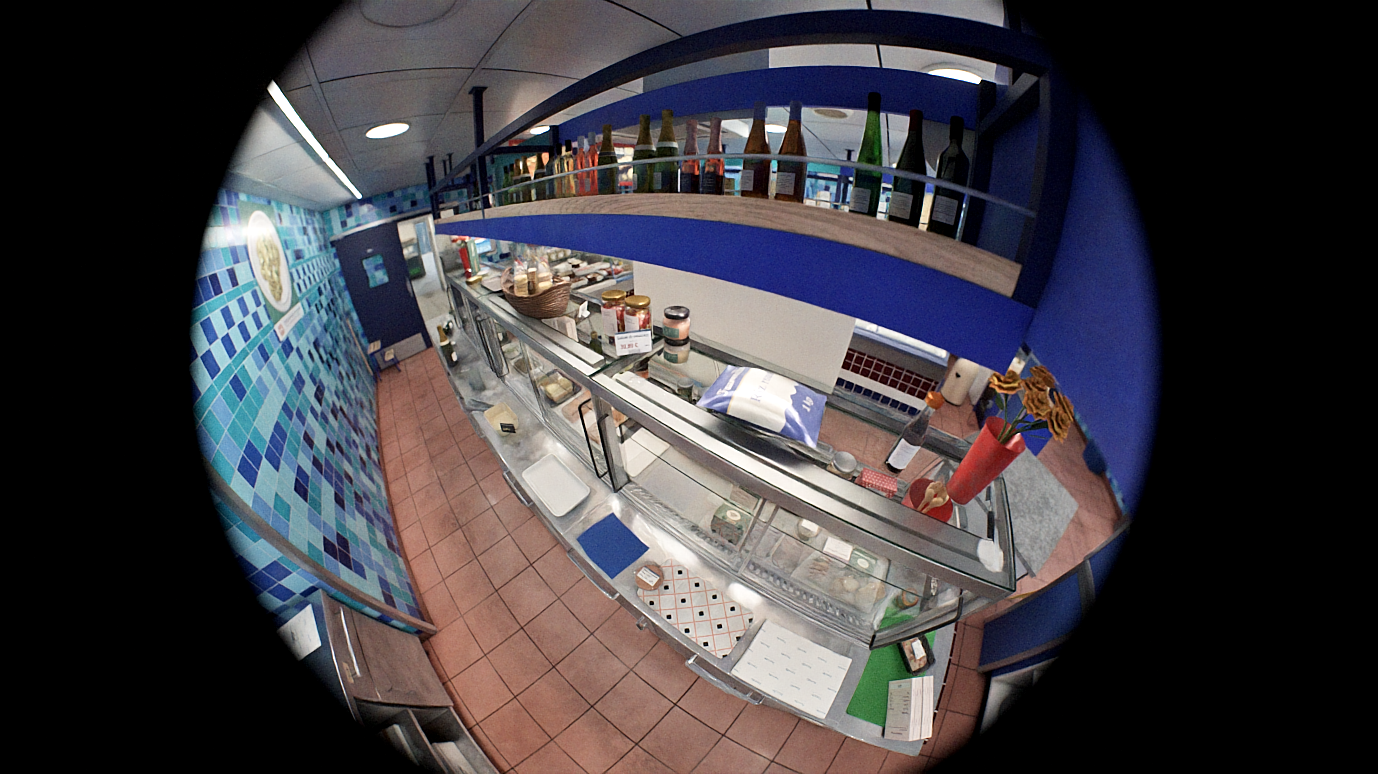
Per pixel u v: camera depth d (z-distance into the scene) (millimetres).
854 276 348
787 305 1273
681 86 744
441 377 3111
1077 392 105
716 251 473
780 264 413
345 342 2038
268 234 658
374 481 1450
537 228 816
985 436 323
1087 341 100
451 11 277
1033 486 839
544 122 1563
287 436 614
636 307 789
